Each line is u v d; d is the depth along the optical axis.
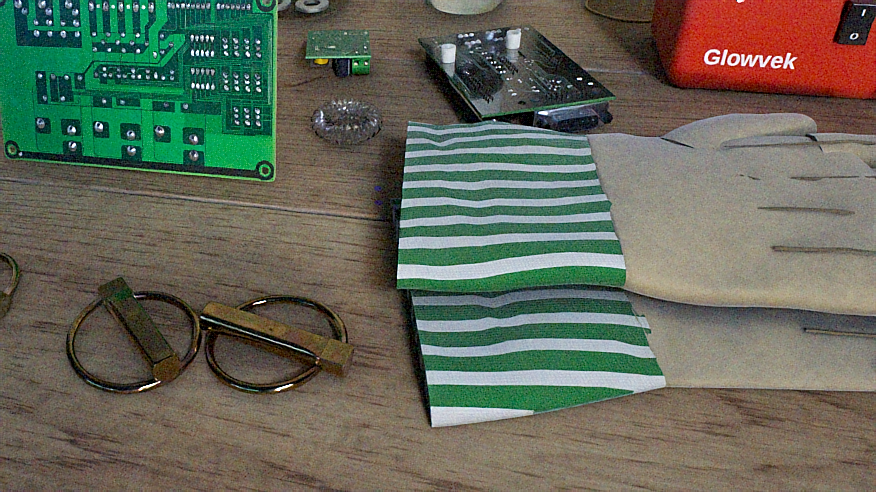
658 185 0.291
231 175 0.367
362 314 0.286
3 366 0.279
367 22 0.521
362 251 0.317
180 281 0.310
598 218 0.280
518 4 0.526
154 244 0.333
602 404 0.242
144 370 0.271
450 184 0.305
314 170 0.371
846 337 0.247
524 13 0.512
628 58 0.444
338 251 0.318
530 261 0.265
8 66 0.386
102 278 0.316
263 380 0.263
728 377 0.242
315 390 0.257
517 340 0.255
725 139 0.316
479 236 0.277
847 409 0.231
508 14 0.513
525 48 0.431
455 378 0.246
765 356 0.246
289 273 0.309
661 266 0.261
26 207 0.366
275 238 0.329
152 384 0.262
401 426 0.242
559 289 0.273
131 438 0.247
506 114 0.374
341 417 0.247
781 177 0.290
